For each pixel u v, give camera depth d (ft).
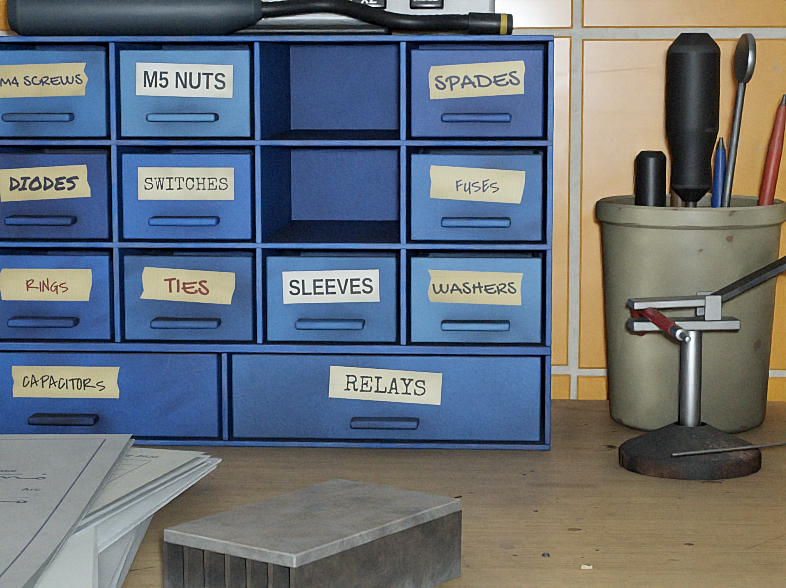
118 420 3.127
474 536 2.536
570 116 3.651
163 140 3.060
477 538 2.525
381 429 3.099
